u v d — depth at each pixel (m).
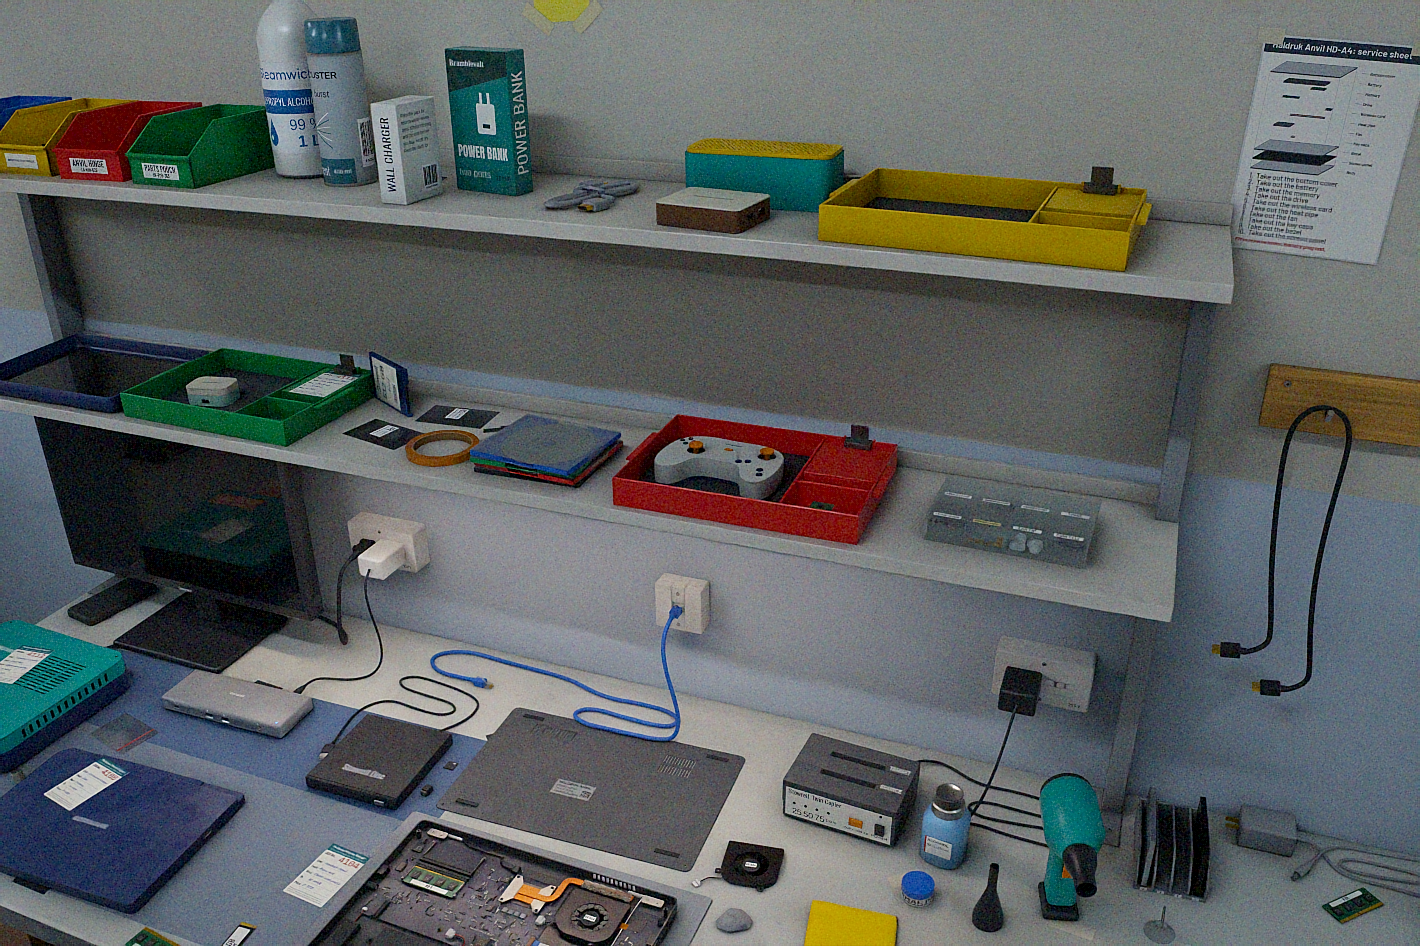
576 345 1.566
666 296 1.486
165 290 1.802
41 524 2.167
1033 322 1.328
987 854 1.435
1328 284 1.196
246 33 1.554
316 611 1.772
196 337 1.818
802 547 1.276
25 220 1.778
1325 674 1.370
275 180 1.445
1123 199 1.172
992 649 1.523
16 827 1.457
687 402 1.539
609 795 1.538
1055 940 1.311
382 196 1.313
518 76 1.296
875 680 1.611
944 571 1.224
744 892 1.384
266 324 1.753
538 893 1.363
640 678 1.768
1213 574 1.371
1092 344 1.313
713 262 1.443
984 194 1.256
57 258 1.822
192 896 1.378
